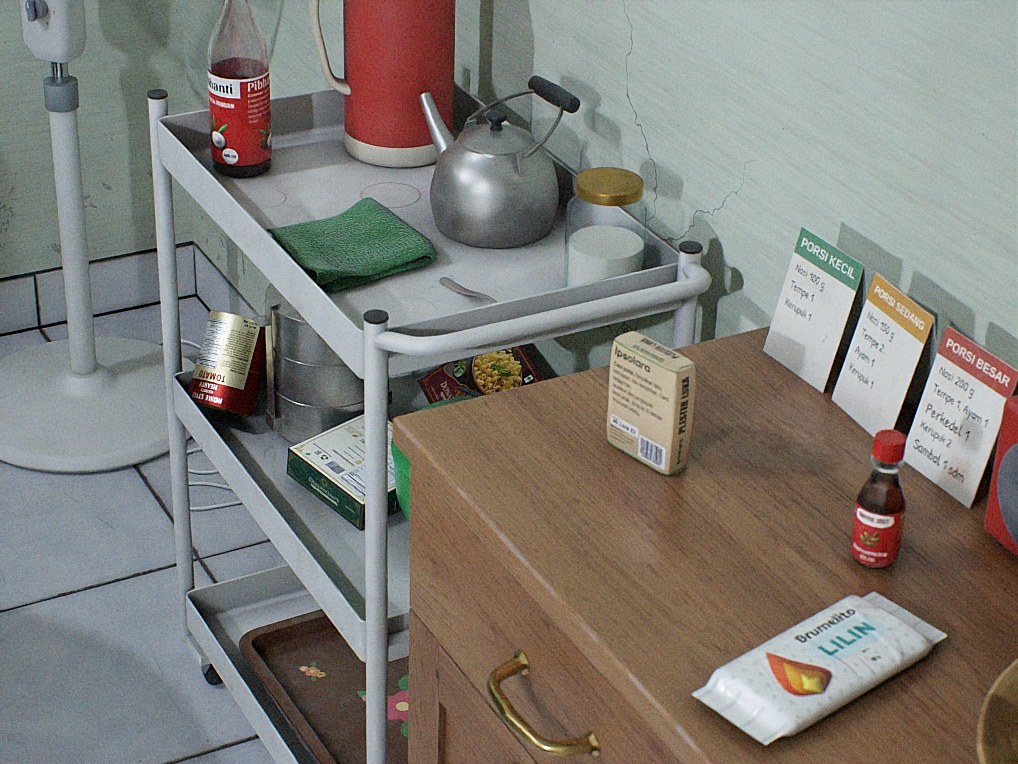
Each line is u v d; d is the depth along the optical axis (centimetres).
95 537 300.9
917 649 145.7
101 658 276.5
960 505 164.8
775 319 184.3
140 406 325.0
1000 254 169.6
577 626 150.4
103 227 351.5
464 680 175.3
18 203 342.0
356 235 215.8
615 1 215.7
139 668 274.9
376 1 224.8
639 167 218.6
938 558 158.3
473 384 245.6
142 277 359.5
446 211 216.9
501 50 241.2
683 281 196.2
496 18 240.6
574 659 155.0
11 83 331.8
